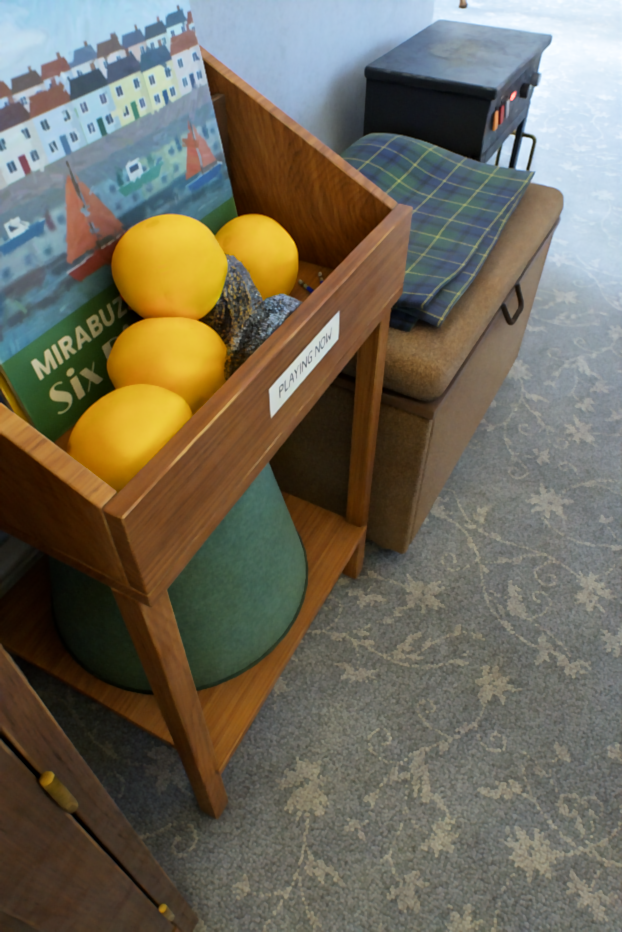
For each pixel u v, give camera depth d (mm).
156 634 497
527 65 1297
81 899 441
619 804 871
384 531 1062
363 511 977
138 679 810
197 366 497
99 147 512
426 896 799
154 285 505
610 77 2930
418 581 1108
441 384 825
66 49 468
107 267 546
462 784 887
